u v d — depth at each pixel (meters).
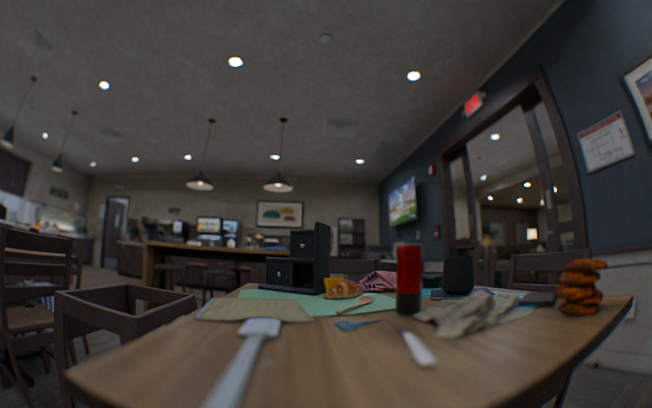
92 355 0.940
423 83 2.334
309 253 0.774
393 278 0.825
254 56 2.021
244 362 0.220
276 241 2.940
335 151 4.351
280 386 0.189
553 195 1.410
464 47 1.681
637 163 0.494
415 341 0.282
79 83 1.677
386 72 2.237
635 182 0.527
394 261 3.506
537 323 0.265
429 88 2.404
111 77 1.825
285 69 2.245
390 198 4.823
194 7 1.309
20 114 1.493
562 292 0.265
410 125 3.287
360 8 1.463
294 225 5.644
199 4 1.292
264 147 4.191
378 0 1.363
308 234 0.788
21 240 0.366
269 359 0.251
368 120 3.246
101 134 3.009
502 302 0.405
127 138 3.368
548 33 0.987
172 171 5.292
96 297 0.473
